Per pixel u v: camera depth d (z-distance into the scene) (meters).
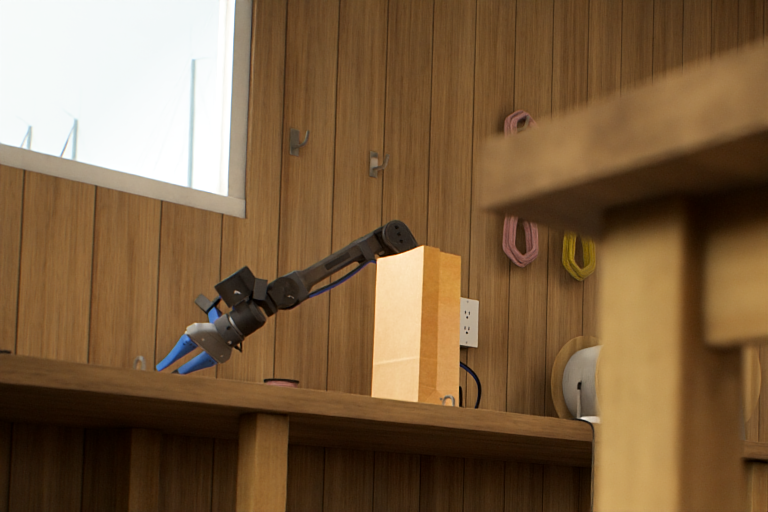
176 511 2.422
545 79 3.192
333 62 2.719
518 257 3.034
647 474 0.622
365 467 2.749
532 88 3.158
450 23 2.966
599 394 0.652
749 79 0.524
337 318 2.707
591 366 2.989
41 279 2.245
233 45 2.559
